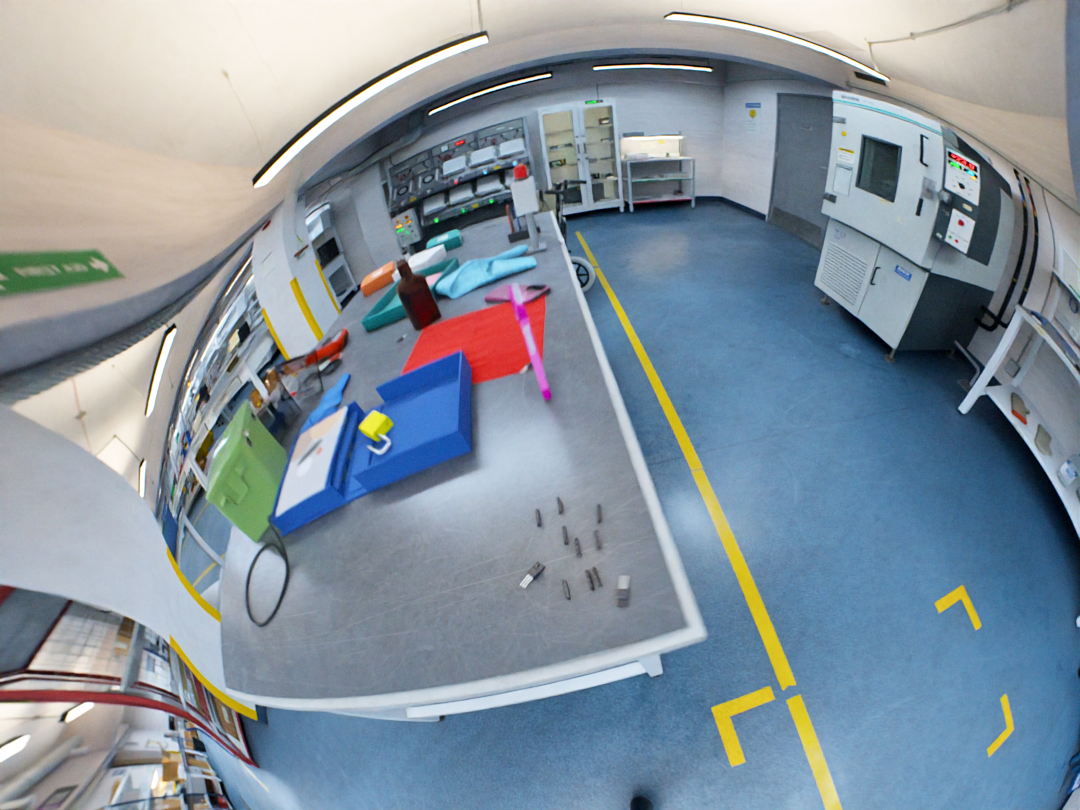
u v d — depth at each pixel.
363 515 0.365
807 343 1.940
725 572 1.209
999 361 1.243
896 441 1.515
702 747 0.917
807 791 0.817
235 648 0.243
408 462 0.379
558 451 0.401
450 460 0.403
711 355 1.859
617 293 2.327
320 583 0.315
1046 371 1.242
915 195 0.953
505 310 0.609
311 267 1.487
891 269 1.471
